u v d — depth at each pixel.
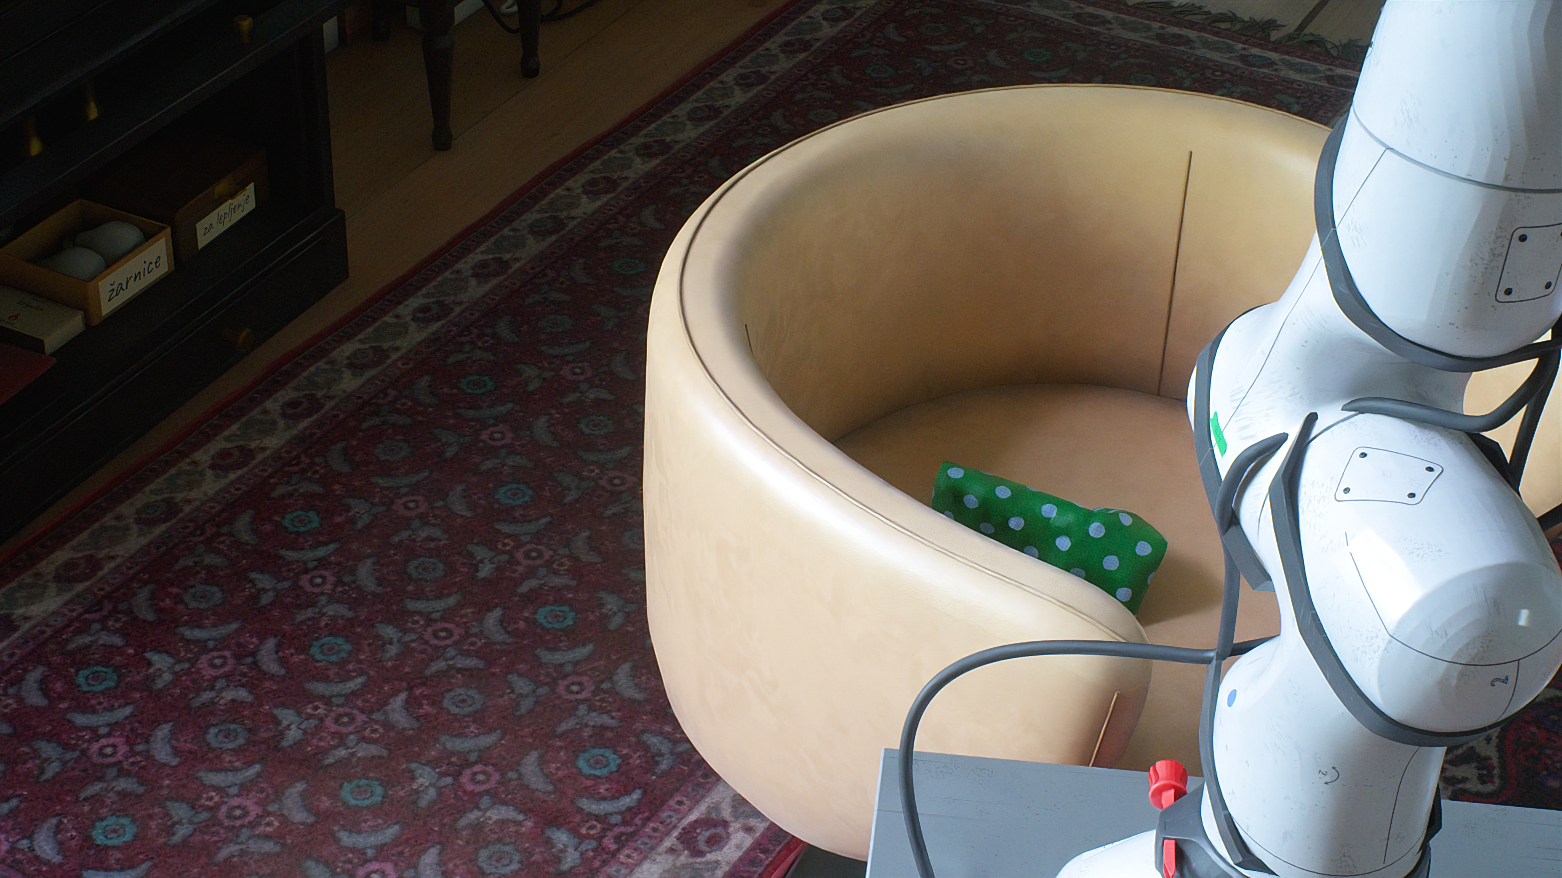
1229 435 1.296
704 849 2.488
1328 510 1.223
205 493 2.909
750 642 1.909
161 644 2.700
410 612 2.756
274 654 2.696
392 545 2.846
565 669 2.690
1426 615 1.171
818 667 1.859
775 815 1.994
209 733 2.596
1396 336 1.181
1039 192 2.262
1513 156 1.127
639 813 2.523
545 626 2.745
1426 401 1.263
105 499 2.893
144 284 3.037
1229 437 1.296
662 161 3.538
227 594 2.770
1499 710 1.196
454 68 3.749
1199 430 1.323
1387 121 1.150
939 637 1.768
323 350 3.147
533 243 3.359
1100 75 3.776
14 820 2.490
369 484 2.934
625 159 3.539
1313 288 1.213
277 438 3.001
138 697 2.634
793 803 1.963
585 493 2.933
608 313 3.232
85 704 2.623
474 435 3.016
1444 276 1.158
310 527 2.868
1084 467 2.246
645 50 3.811
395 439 3.006
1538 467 2.047
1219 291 2.287
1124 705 1.734
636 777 2.562
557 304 3.245
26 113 2.666
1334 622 1.210
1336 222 1.191
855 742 1.870
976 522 2.087
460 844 2.480
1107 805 1.607
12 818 2.492
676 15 3.904
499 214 3.415
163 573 2.792
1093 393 2.345
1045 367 2.351
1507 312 1.167
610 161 3.533
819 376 2.216
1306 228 2.219
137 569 2.796
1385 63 1.149
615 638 2.732
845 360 2.240
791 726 1.913
